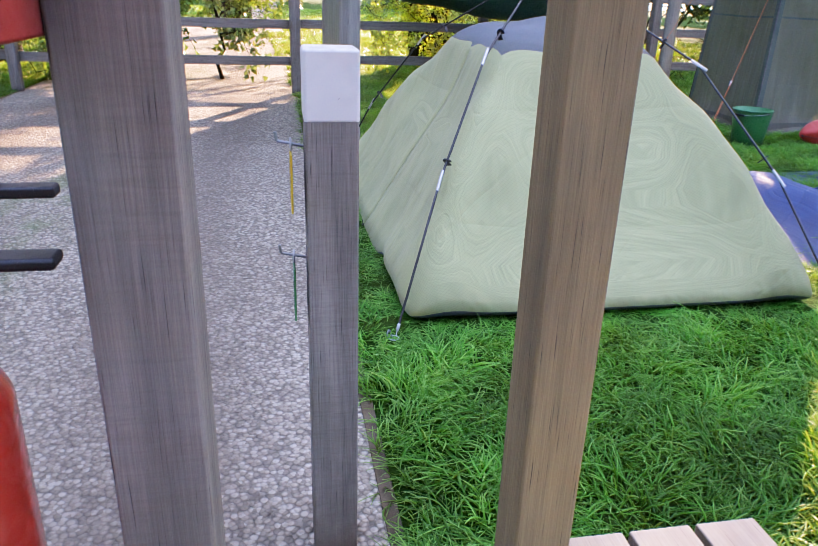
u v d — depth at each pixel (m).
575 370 0.741
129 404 0.504
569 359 0.734
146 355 0.492
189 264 0.475
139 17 0.412
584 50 0.614
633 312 2.369
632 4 0.606
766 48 5.537
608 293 2.334
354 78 1.004
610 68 0.624
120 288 0.470
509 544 0.838
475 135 2.387
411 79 3.493
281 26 6.893
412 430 1.660
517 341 0.781
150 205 0.453
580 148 0.648
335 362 1.172
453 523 1.371
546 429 0.763
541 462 0.779
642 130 2.573
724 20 6.094
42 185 0.401
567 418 0.763
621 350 2.105
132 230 0.457
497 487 1.471
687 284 2.392
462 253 2.268
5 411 0.448
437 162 2.610
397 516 1.411
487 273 2.280
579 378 0.745
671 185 2.507
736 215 2.494
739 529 0.950
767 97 5.642
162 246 0.465
